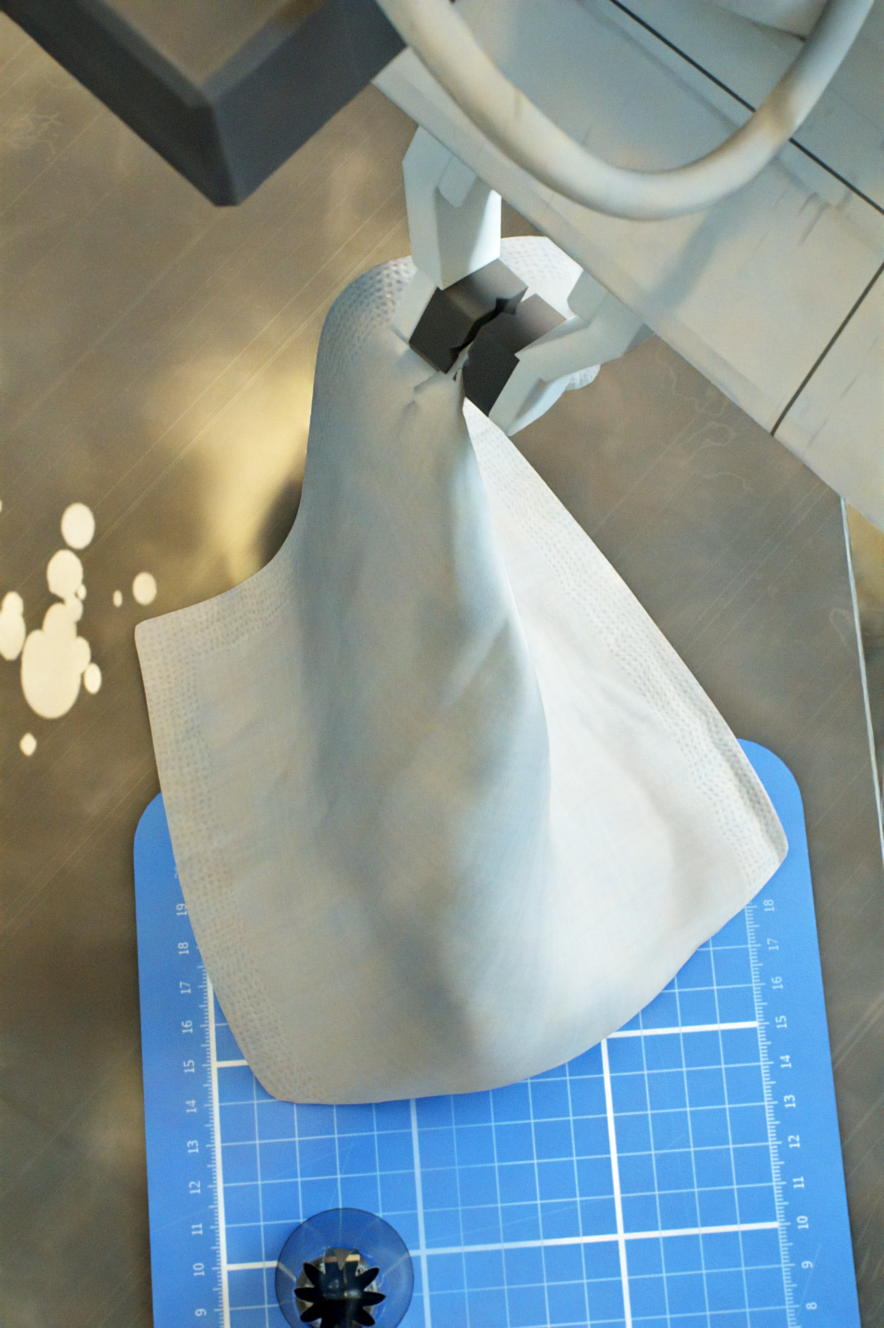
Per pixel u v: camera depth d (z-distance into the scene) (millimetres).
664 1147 525
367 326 406
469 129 338
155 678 549
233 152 189
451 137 342
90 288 574
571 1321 516
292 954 518
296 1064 520
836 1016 535
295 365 570
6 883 539
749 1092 528
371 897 482
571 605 553
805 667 554
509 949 477
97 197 579
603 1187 523
